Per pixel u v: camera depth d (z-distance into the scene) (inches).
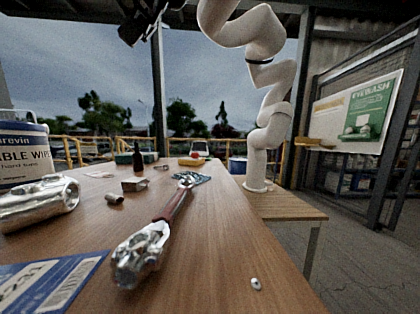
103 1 84.25
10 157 10.84
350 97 56.45
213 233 6.71
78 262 4.93
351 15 76.11
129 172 19.36
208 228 7.10
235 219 7.99
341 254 37.74
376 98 47.76
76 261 4.97
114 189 12.49
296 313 3.60
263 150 20.41
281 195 19.20
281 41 14.33
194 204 9.81
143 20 7.65
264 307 3.72
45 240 6.02
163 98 77.91
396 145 42.83
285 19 92.26
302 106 81.15
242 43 13.26
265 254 5.50
